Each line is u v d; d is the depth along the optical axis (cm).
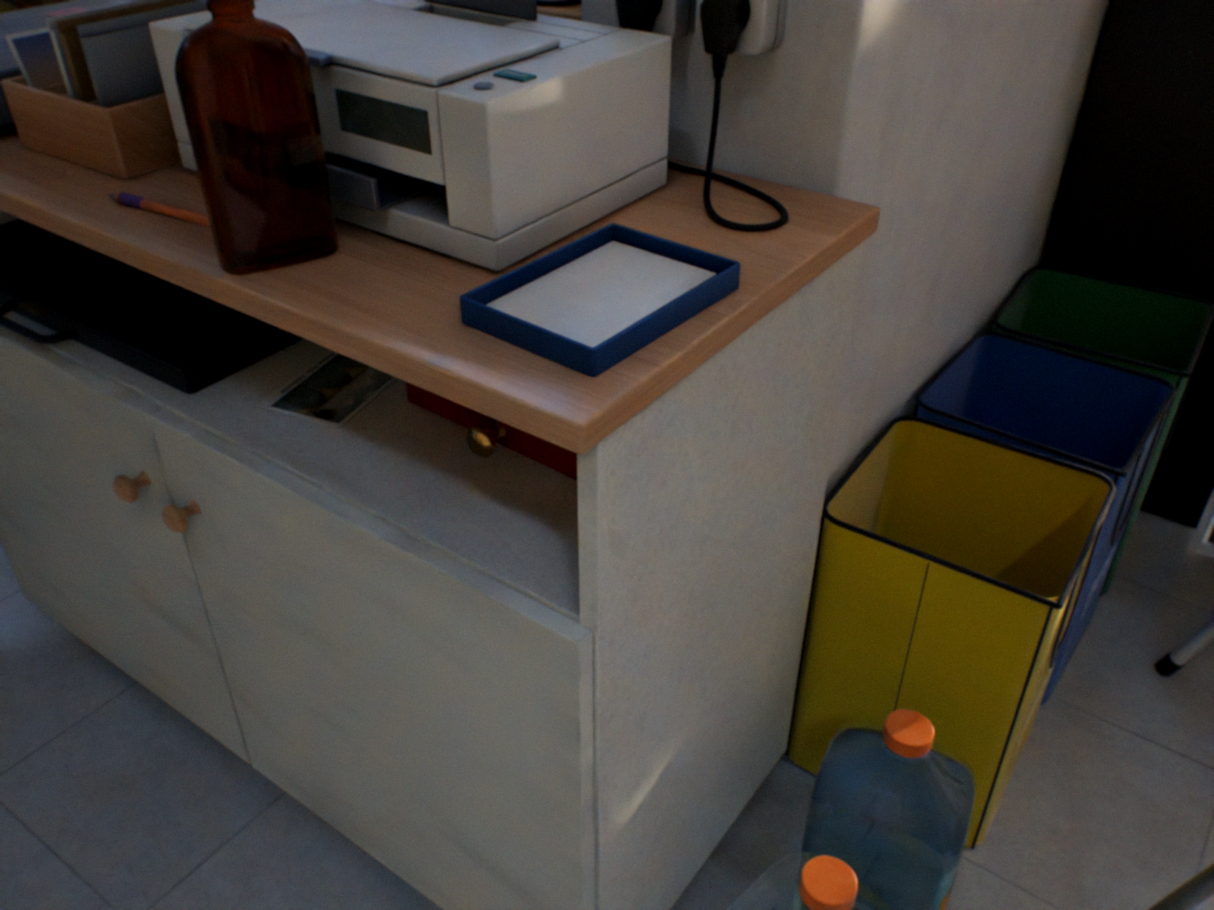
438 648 89.5
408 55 80.4
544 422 65.4
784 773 139.5
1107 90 158.8
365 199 83.8
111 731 145.7
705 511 86.4
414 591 87.4
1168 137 156.9
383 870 127.7
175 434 100.8
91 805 135.7
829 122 93.8
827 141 94.8
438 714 95.3
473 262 81.7
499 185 77.2
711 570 92.1
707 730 106.4
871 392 126.3
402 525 87.4
